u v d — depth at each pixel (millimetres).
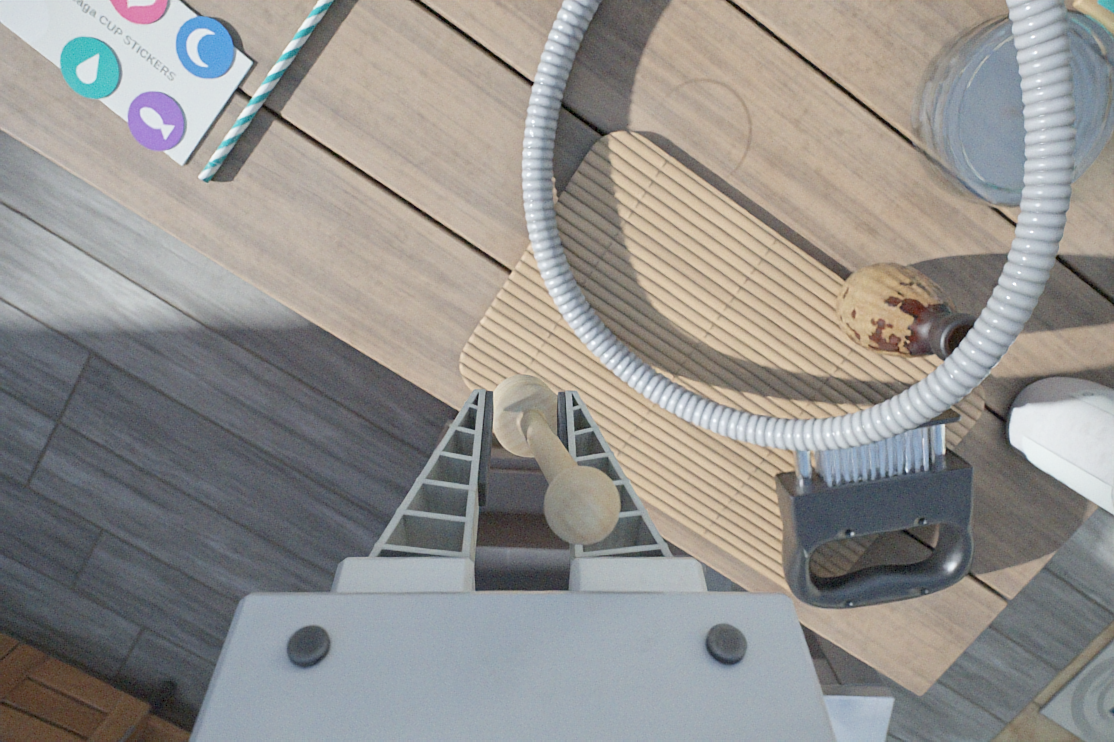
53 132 403
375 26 390
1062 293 433
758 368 439
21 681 1192
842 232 422
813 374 440
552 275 405
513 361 437
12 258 1166
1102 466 370
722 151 409
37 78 396
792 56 395
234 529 1301
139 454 1260
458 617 110
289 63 391
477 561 960
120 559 1317
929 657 503
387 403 1238
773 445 384
